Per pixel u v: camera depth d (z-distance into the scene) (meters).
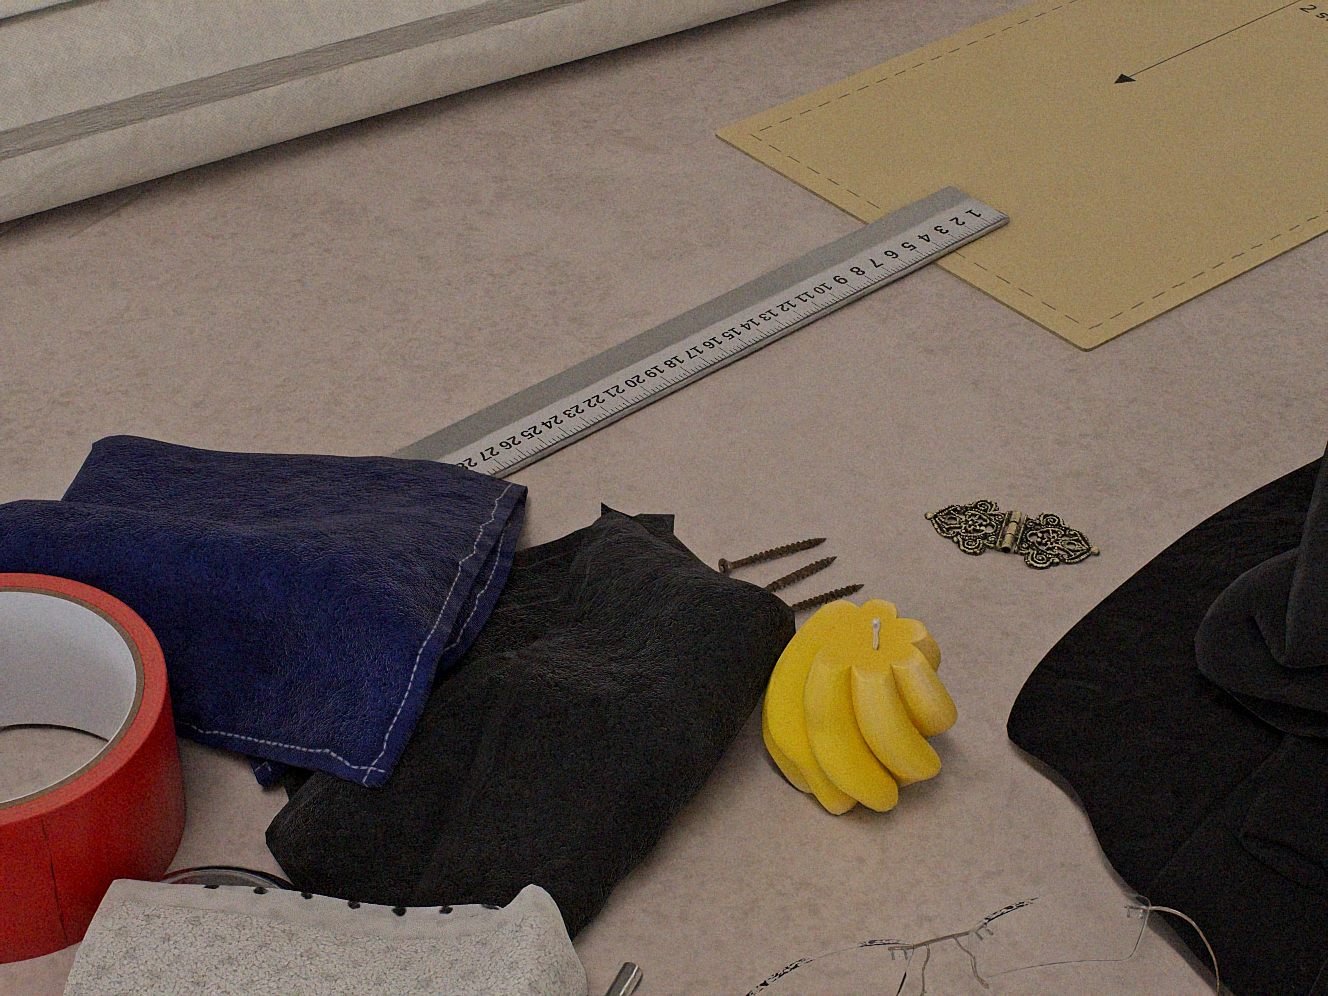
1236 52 1.065
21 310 0.873
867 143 0.988
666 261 0.911
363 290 0.889
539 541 0.768
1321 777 0.648
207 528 0.674
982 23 1.084
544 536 0.770
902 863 0.654
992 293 0.894
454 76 0.978
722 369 0.851
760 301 0.881
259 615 0.669
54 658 0.669
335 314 0.875
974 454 0.812
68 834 0.597
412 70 0.959
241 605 0.669
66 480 0.789
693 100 1.019
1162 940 0.634
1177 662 0.706
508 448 0.802
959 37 1.071
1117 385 0.848
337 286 0.891
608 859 0.629
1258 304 0.895
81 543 0.667
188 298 0.882
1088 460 0.811
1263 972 0.607
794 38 1.070
